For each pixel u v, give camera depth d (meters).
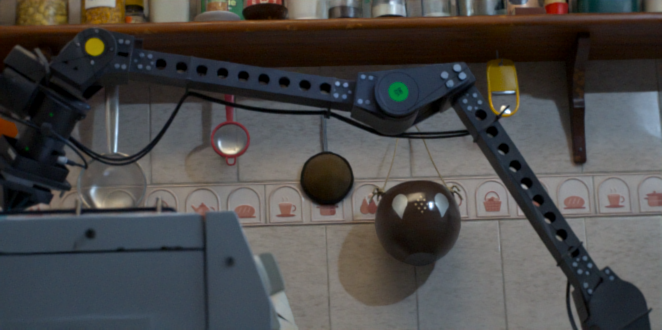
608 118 3.558
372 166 3.507
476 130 2.585
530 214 2.567
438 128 3.535
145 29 3.372
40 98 2.528
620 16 3.425
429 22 3.403
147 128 3.506
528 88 3.567
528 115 3.551
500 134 2.584
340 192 3.472
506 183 2.588
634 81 3.582
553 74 3.578
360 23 3.396
